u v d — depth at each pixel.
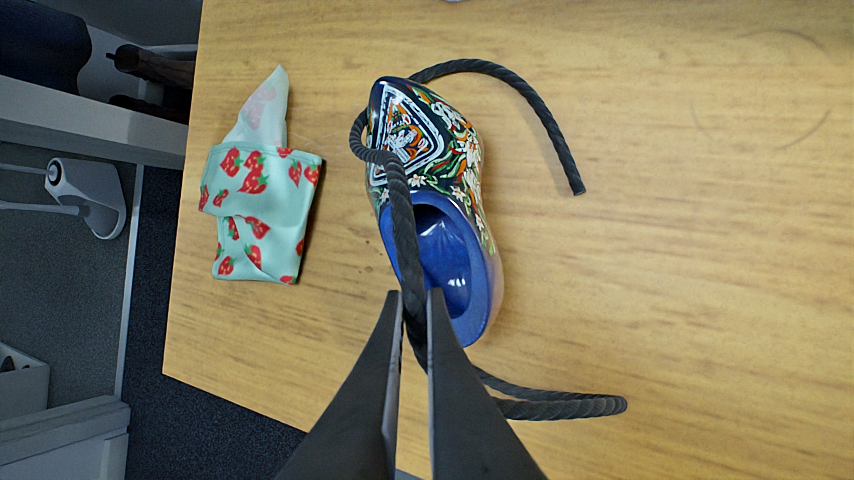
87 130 0.598
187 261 0.428
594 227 0.277
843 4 0.227
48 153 1.852
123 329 1.643
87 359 1.743
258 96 0.357
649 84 0.264
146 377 1.596
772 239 0.240
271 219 0.356
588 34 0.278
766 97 0.241
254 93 0.356
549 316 0.289
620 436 0.272
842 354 0.228
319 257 0.364
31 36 0.804
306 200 0.351
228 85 0.405
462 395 0.104
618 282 0.272
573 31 0.282
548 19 0.288
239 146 0.376
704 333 0.253
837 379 0.229
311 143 0.367
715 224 0.251
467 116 0.311
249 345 0.395
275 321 0.383
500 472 0.083
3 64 0.842
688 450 0.257
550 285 0.289
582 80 0.280
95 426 1.531
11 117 0.528
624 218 0.270
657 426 0.263
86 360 1.745
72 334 1.784
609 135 0.274
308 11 0.368
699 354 0.254
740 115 0.246
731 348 0.248
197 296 0.422
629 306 0.269
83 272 1.752
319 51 0.363
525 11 0.294
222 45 0.408
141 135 0.659
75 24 0.854
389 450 0.098
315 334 0.366
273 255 0.360
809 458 0.234
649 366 0.265
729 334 0.248
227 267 0.393
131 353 1.631
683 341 0.258
